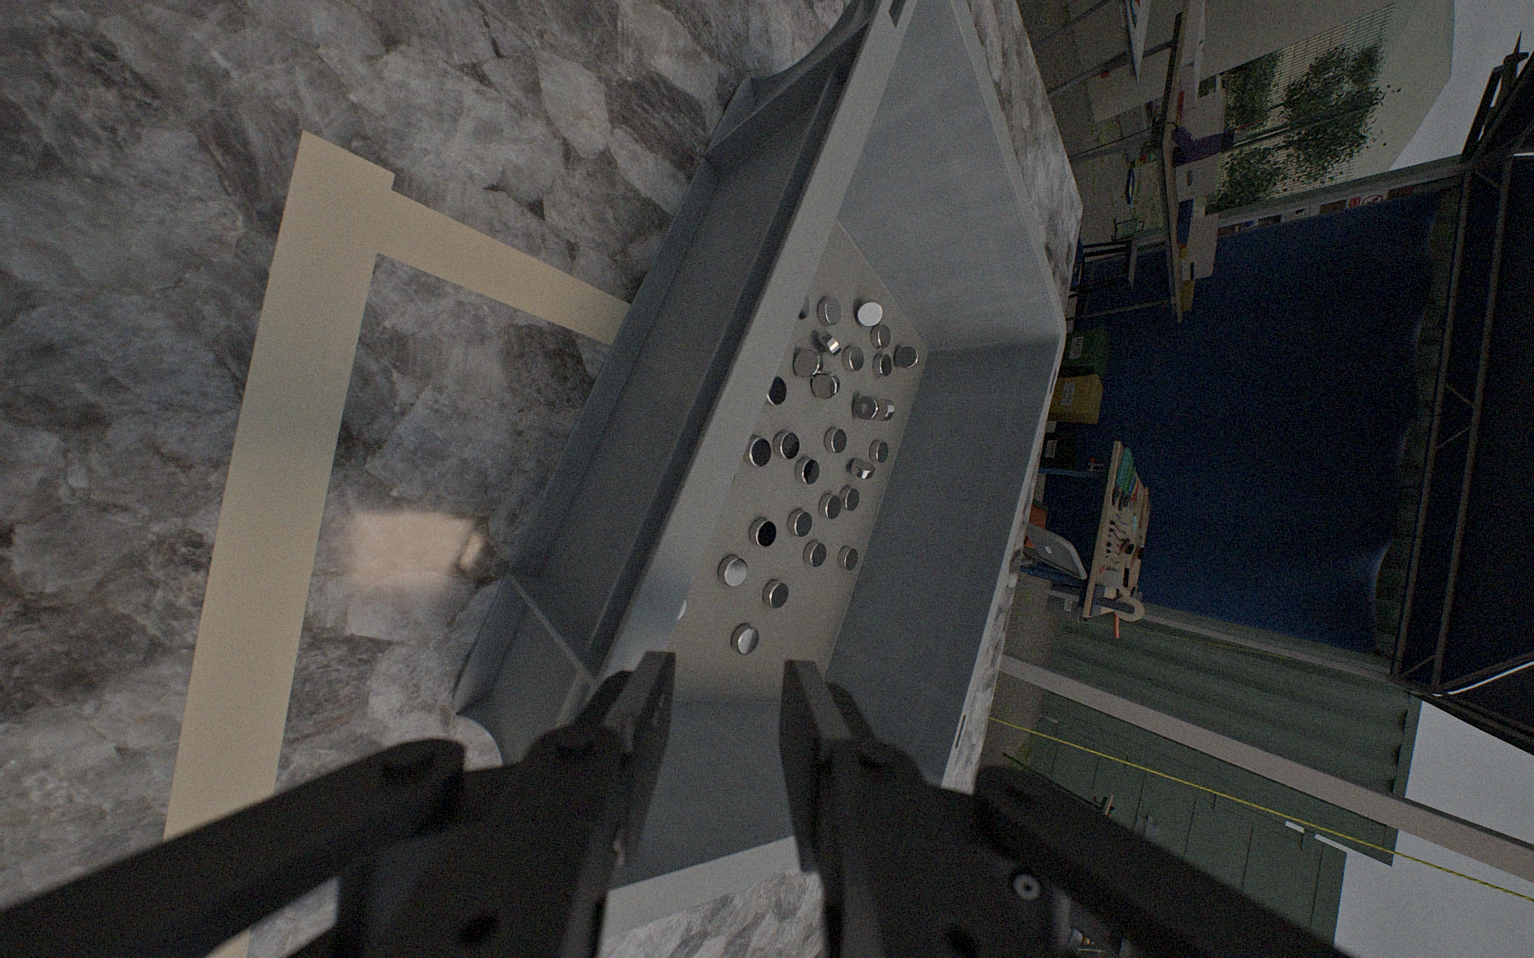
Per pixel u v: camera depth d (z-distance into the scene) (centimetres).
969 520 33.7
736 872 15.4
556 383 20.3
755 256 15.6
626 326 21.8
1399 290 231.6
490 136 17.3
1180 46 175.4
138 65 11.5
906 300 37.1
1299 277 260.3
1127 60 162.3
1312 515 243.0
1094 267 350.4
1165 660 420.7
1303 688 355.3
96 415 11.8
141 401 12.4
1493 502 198.0
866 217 30.4
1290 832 345.2
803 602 34.2
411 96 15.5
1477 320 214.2
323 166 14.2
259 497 14.2
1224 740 69.2
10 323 10.8
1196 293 297.9
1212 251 243.0
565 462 20.6
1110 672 450.3
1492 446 202.3
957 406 38.3
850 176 15.0
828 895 5.6
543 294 19.4
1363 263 241.3
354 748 16.7
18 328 10.8
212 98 12.5
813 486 33.3
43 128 10.7
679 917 29.8
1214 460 276.5
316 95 13.9
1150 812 404.7
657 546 11.6
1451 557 206.6
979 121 22.0
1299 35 276.5
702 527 12.5
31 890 11.9
